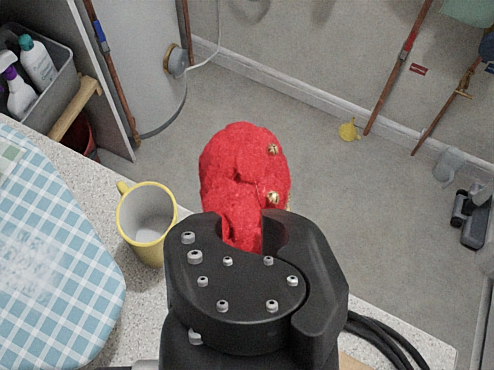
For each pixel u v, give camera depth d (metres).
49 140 0.651
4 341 0.444
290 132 1.746
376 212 1.606
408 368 0.520
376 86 1.567
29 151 0.540
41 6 1.074
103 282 0.473
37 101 1.057
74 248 0.488
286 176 0.303
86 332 0.450
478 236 1.508
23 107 1.072
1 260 0.480
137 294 0.557
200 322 0.127
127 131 1.643
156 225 0.591
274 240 0.201
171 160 1.674
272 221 0.201
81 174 0.628
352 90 1.642
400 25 1.323
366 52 1.467
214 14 1.672
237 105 1.795
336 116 1.784
